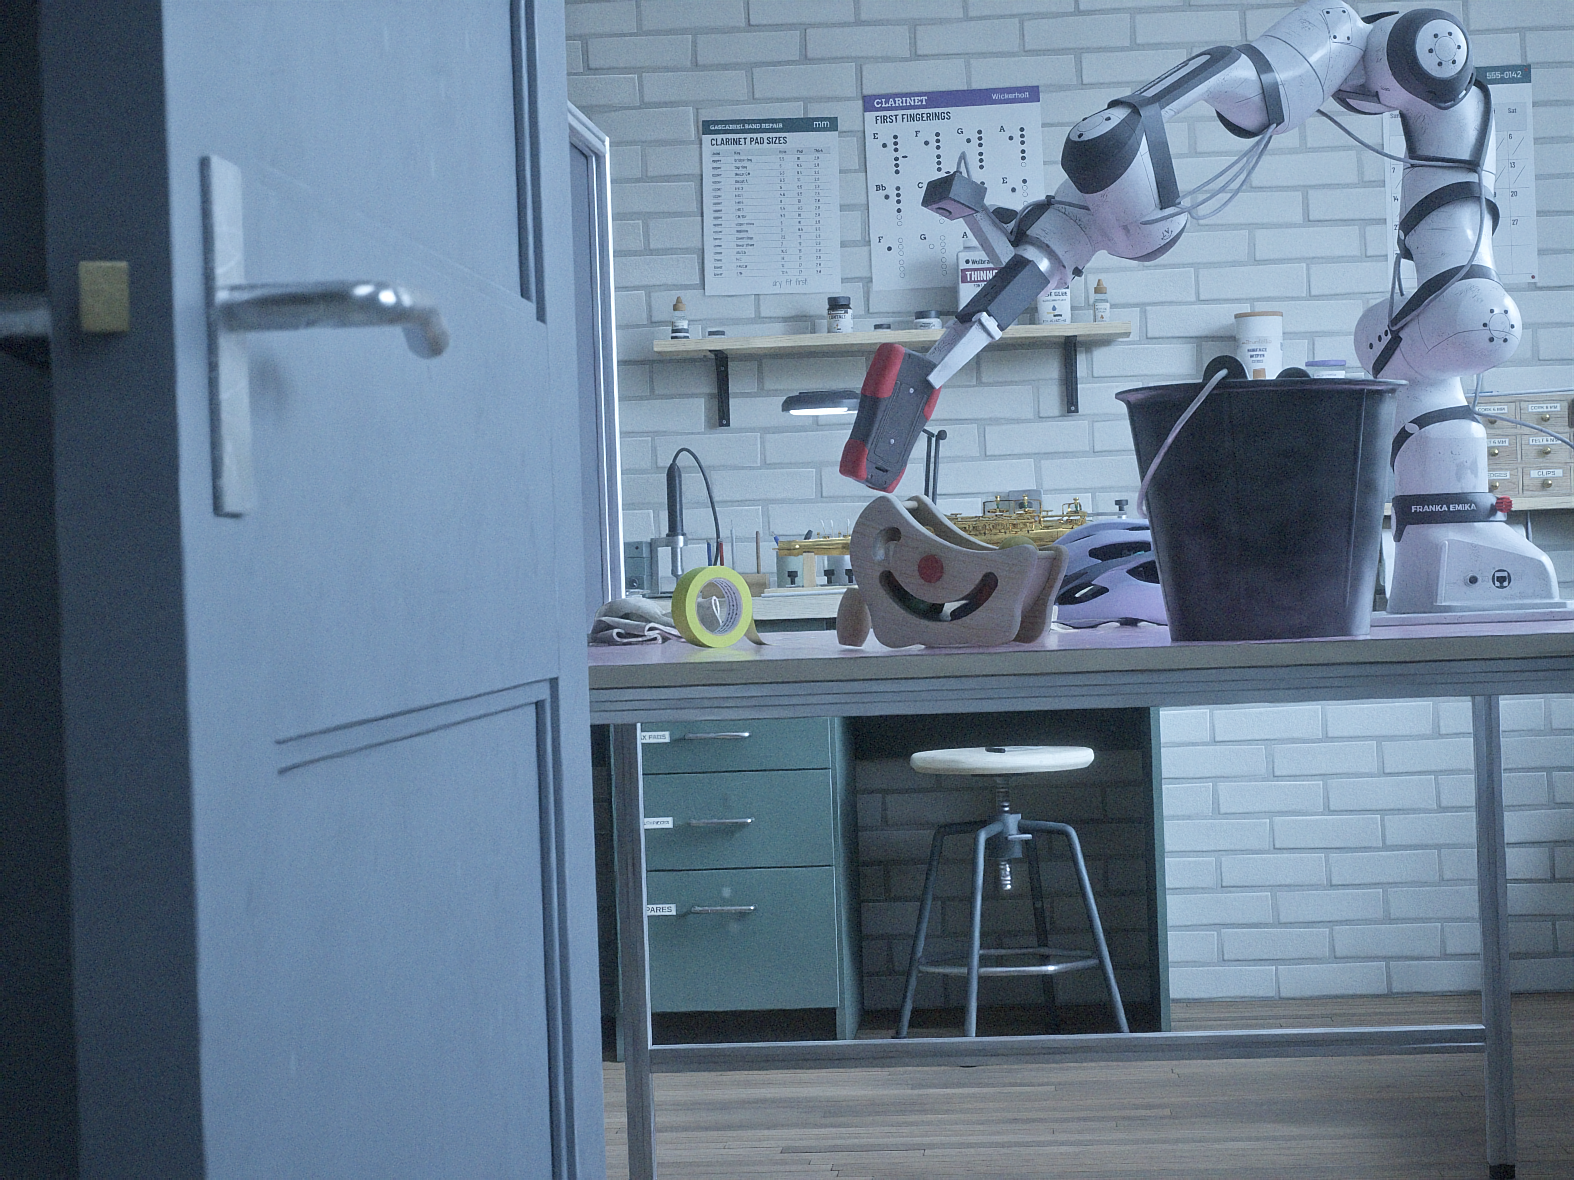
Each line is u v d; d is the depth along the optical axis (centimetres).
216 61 119.7
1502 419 417.5
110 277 112.5
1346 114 715.1
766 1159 544.2
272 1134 122.4
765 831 654.8
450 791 169.1
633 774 513.2
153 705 113.0
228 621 118.5
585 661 210.9
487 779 180.5
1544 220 712.0
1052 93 719.0
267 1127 121.7
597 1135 208.7
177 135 113.8
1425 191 418.5
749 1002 655.2
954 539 384.5
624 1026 513.6
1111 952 719.6
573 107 480.1
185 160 114.7
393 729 151.1
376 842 150.1
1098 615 458.1
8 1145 182.0
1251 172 424.2
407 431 153.9
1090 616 458.6
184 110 114.8
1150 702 351.9
